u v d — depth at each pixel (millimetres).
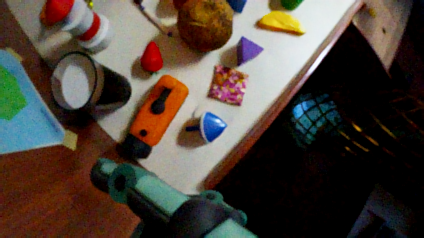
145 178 53
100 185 57
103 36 240
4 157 87
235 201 1085
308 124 918
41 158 125
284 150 1102
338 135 756
